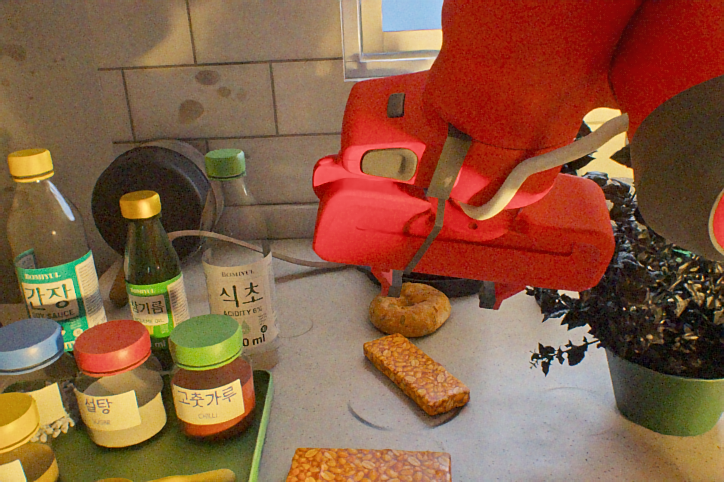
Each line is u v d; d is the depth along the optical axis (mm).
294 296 774
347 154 362
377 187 409
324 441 528
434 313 673
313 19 842
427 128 354
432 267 453
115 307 770
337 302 754
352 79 884
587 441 513
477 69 309
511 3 278
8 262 983
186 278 837
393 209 411
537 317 699
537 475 481
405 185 412
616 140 891
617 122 296
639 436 516
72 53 865
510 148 332
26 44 862
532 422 538
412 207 409
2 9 846
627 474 478
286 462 507
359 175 411
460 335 672
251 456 512
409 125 358
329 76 868
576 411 548
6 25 853
